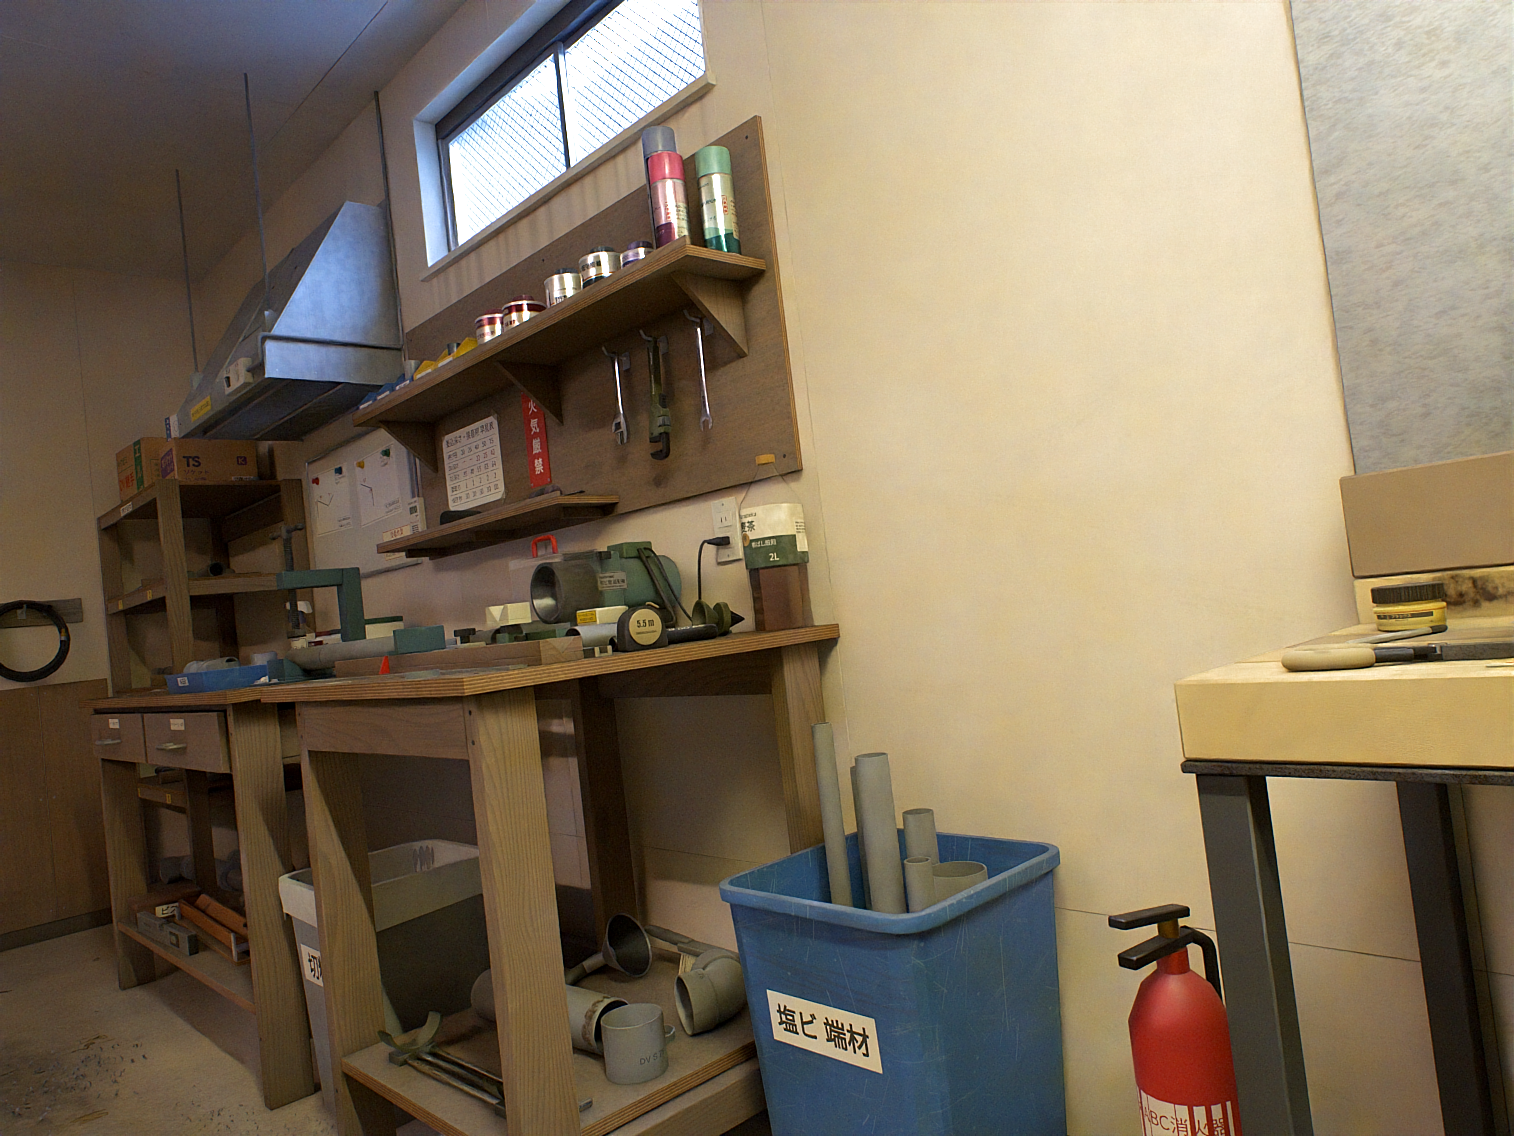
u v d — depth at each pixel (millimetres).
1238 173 1286
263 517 3832
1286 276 1253
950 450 1623
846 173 1743
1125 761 1441
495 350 2215
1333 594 1236
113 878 3012
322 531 3465
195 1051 2452
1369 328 1179
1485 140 1090
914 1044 1274
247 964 2421
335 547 3394
